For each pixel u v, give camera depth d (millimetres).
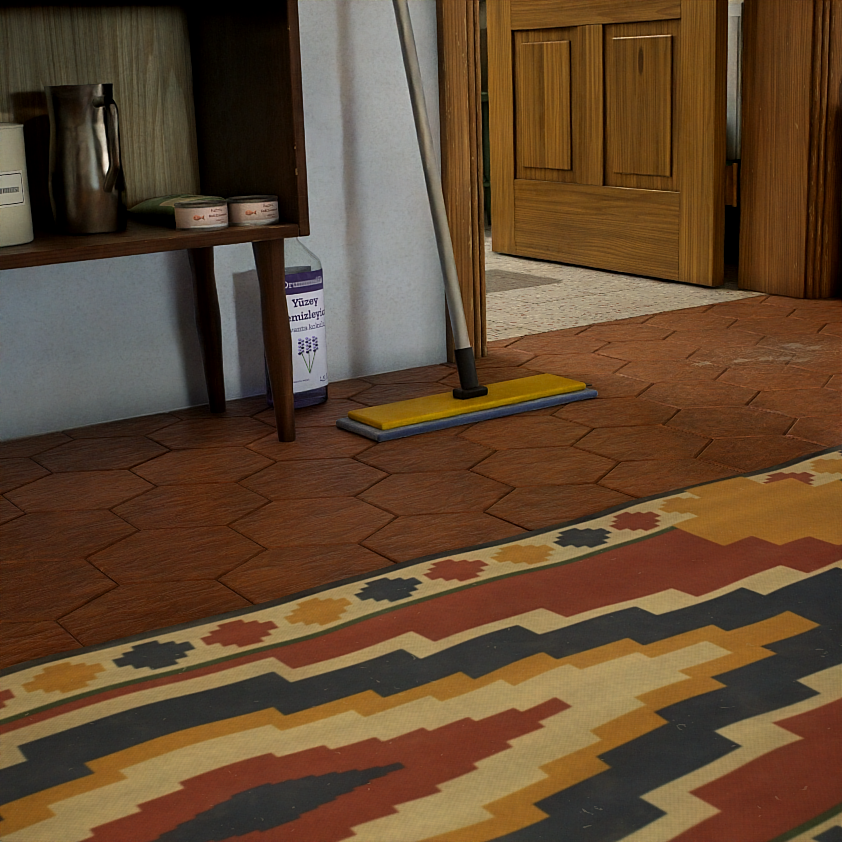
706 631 1251
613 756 1030
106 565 1495
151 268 2121
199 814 968
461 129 2373
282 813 966
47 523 1645
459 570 1415
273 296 1909
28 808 983
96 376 2104
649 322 2790
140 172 2059
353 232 2315
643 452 1859
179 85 2067
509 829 936
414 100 2078
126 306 2110
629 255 3387
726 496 1623
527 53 3607
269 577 1442
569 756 1033
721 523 1541
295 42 1820
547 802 969
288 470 1833
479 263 2466
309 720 1106
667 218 3246
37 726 1109
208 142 2070
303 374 2154
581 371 2365
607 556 1449
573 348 2558
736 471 1757
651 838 918
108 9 1982
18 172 1737
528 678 1168
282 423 1964
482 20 4078
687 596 1335
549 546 1476
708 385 2229
